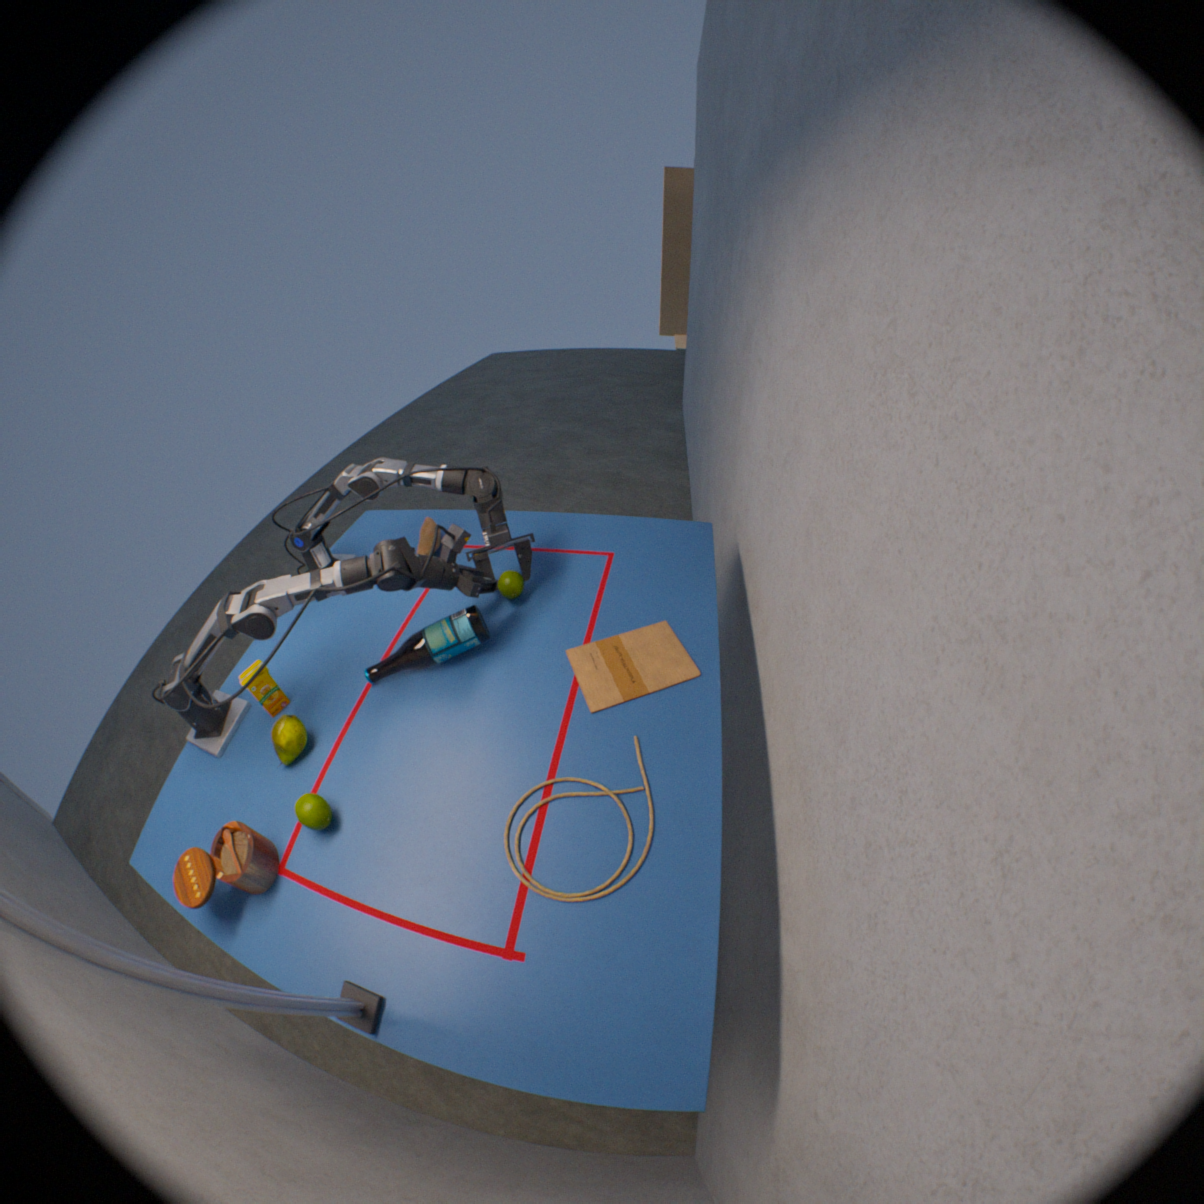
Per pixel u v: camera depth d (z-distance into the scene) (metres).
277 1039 0.671
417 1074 0.734
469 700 0.720
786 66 0.376
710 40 1.072
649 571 0.981
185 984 0.126
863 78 0.203
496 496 0.830
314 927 0.410
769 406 0.890
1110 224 0.064
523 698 0.727
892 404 0.374
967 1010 0.161
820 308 0.539
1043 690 0.186
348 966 0.382
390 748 0.640
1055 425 0.166
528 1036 0.355
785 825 0.643
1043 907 0.140
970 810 0.237
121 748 1.317
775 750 0.754
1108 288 0.090
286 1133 0.250
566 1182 0.425
